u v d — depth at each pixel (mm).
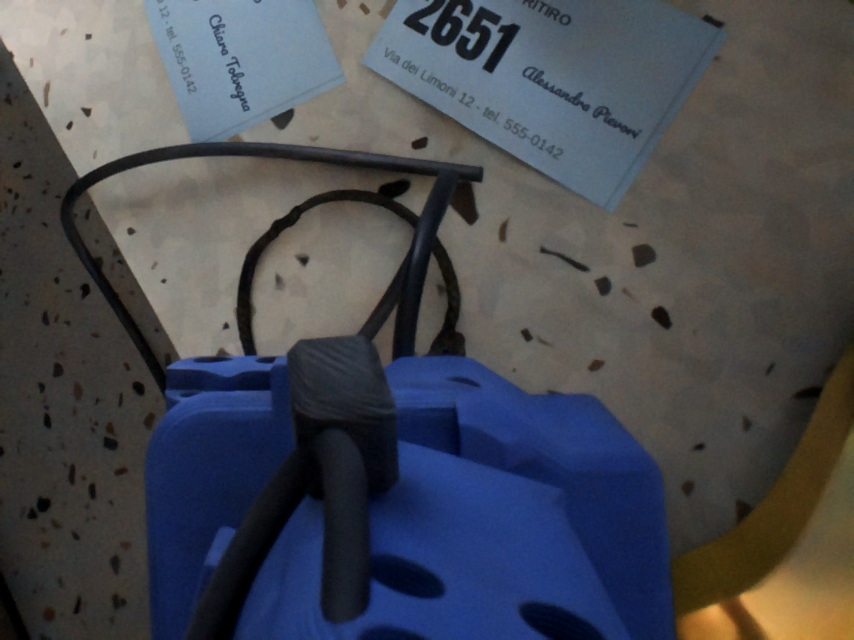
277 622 58
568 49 284
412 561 63
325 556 58
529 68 288
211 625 66
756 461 251
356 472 64
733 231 261
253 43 331
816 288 250
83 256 392
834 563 211
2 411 1468
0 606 1297
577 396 146
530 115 286
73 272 1448
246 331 314
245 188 326
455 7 302
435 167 293
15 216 1510
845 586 209
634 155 274
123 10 359
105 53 360
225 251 326
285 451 122
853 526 211
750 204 260
